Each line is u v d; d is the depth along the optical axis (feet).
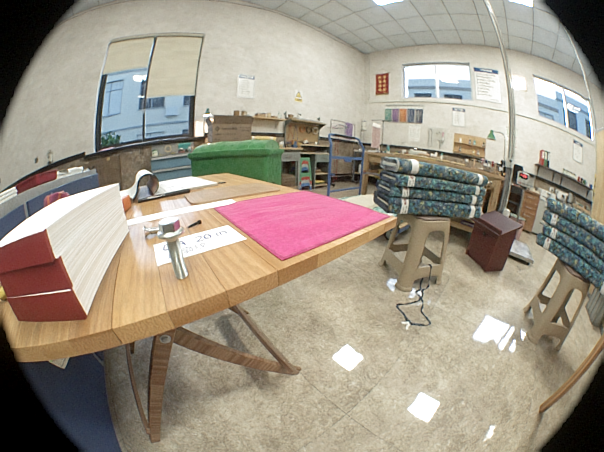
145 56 4.993
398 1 5.628
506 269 4.006
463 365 1.829
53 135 2.800
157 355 0.779
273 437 1.221
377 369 2.092
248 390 1.764
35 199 0.540
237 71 8.527
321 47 11.140
